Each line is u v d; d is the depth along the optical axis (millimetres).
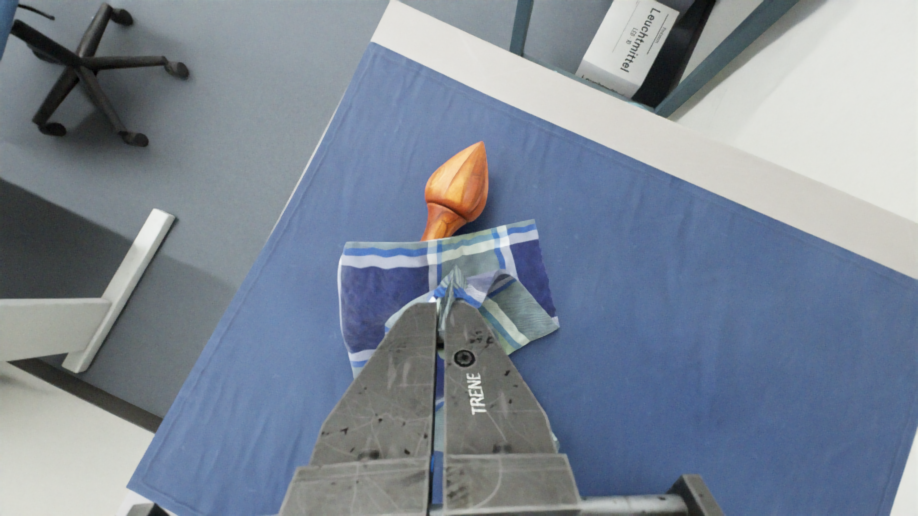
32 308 925
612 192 274
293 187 1199
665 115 1006
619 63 1092
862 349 263
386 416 100
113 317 1135
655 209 272
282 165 1206
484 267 264
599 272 268
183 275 1171
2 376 1020
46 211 1191
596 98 282
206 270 1172
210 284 1168
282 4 1261
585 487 253
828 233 271
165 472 255
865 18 494
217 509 252
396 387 108
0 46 787
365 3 1262
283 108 1225
